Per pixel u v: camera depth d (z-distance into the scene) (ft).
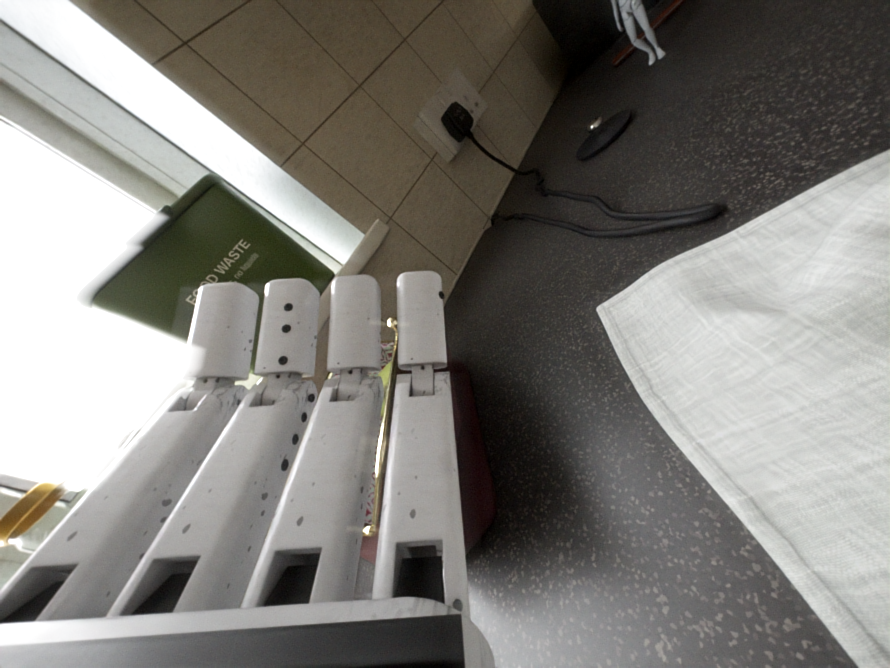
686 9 1.306
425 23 1.720
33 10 1.074
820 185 0.482
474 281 1.456
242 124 1.187
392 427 0.211
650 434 0.475
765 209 0.534
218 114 1.147
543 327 0.838
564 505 0.517
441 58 1.762
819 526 0.303
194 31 1.128
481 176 1.852
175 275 1.037
